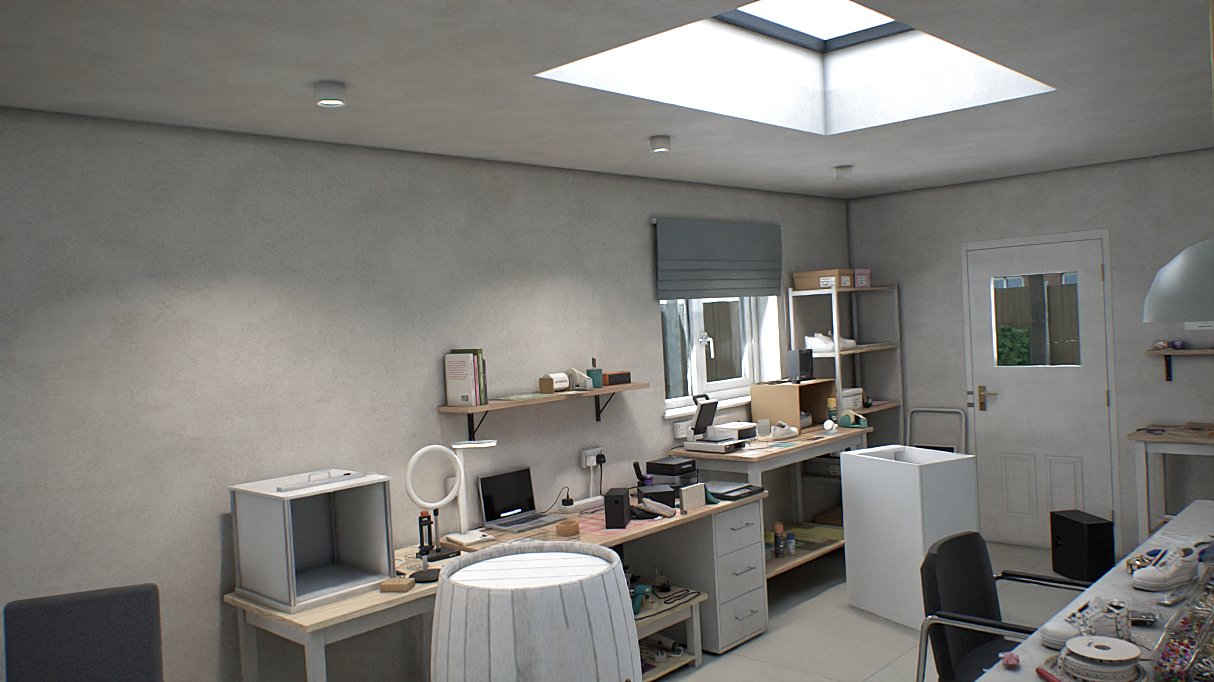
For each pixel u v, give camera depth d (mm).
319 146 3738
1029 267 6003
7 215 2938
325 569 3560
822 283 6081
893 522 4798
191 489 3337
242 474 3475
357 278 3851
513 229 4481
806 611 5074
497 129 3694
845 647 4510
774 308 6163
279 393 3590
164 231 3289
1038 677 2203
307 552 3576
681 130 3922
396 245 3994
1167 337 5489
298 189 3667
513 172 4490
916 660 4298
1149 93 3703
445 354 4136
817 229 6551
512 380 4455
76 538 3061
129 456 3186
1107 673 2139
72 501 3055
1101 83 3475
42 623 2757
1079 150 5104
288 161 3639
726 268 5675
